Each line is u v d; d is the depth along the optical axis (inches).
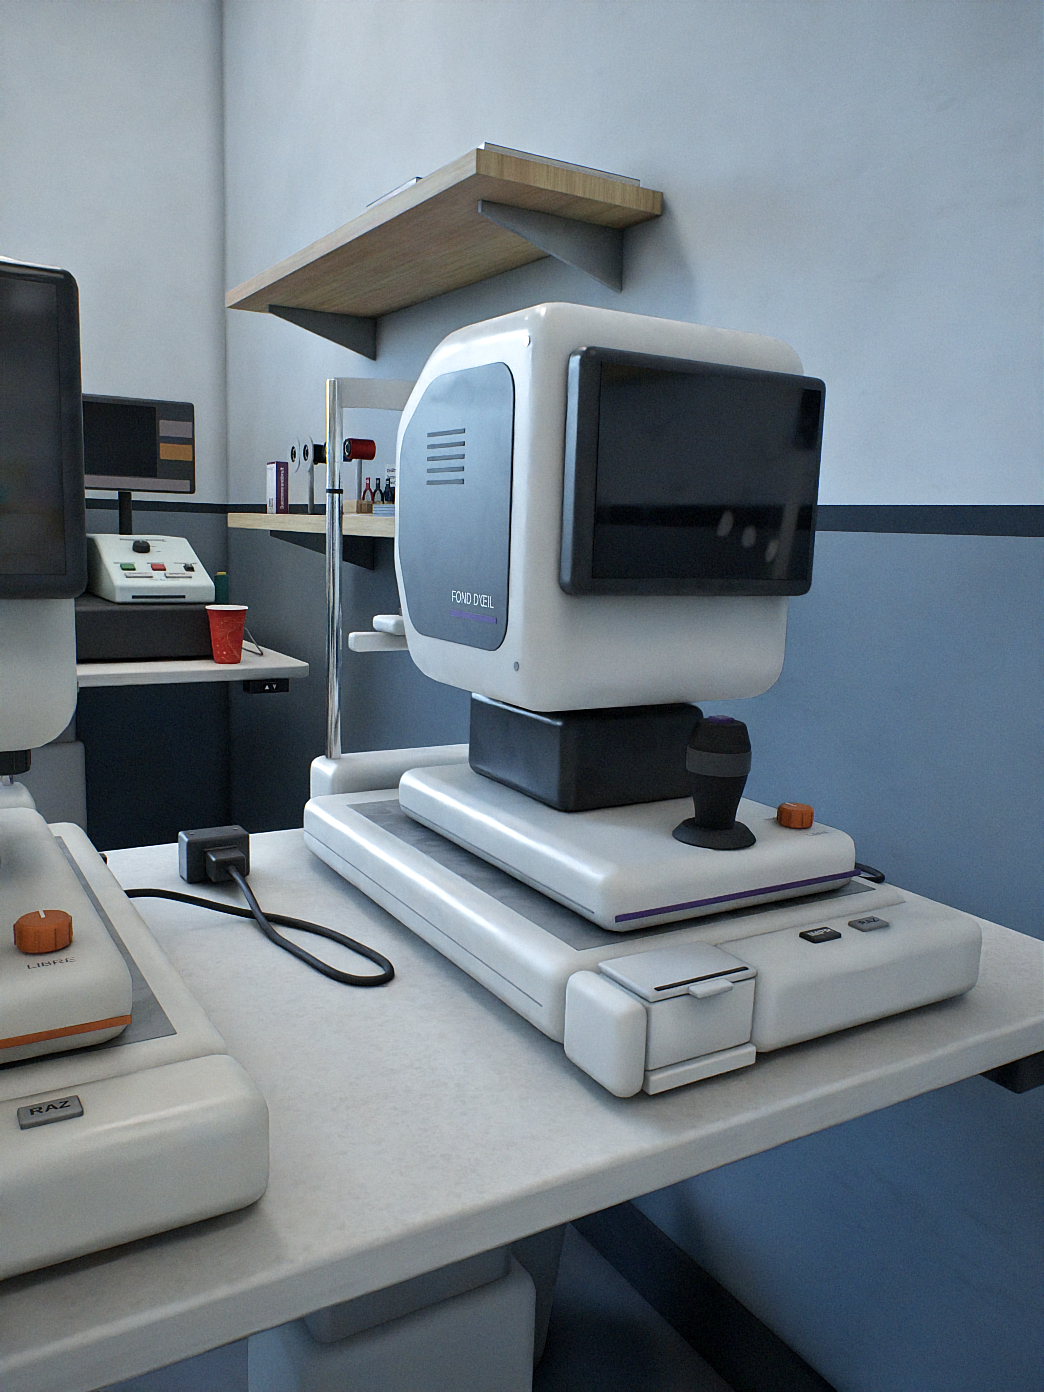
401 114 70.00
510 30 58.16
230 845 33.58
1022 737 34.39
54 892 20.97
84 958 17.97
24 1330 14.91
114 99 97.83
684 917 24.77
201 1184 16.55
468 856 29.60
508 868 27.26
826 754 41.55
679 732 29.36
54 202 96.63
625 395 24.04
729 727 25.37
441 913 26.97
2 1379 14.33
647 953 23.00
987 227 34.47
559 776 27.87
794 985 22.87
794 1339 44.81
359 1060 22.71
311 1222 17.42
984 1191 36.51
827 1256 42.94
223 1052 18.97
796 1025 23.07
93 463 90.92
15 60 93.43
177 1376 47.28
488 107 60.57
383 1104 21.02
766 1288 46.11
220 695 111.30
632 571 24.88
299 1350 23.20
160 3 98.55
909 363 37.30
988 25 34.06
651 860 24.41
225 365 106.33
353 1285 16.96
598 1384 47.67
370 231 52.31
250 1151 16.91
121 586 81.15
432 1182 18.59
